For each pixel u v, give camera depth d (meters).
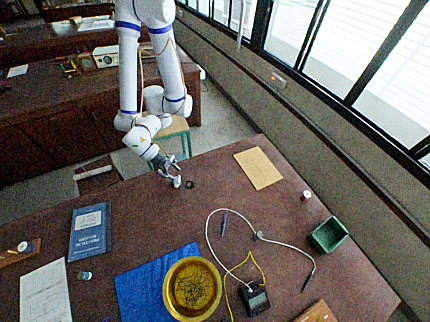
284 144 2.185
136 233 0.840
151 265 0.758
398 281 1.328
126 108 0.867
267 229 0.899
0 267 0.667
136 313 0.643
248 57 2.205
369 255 1.529
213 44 2.868
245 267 0.783
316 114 1.609
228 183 1.053
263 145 1.261
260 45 1.937
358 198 1.479
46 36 2.524
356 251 0.845
